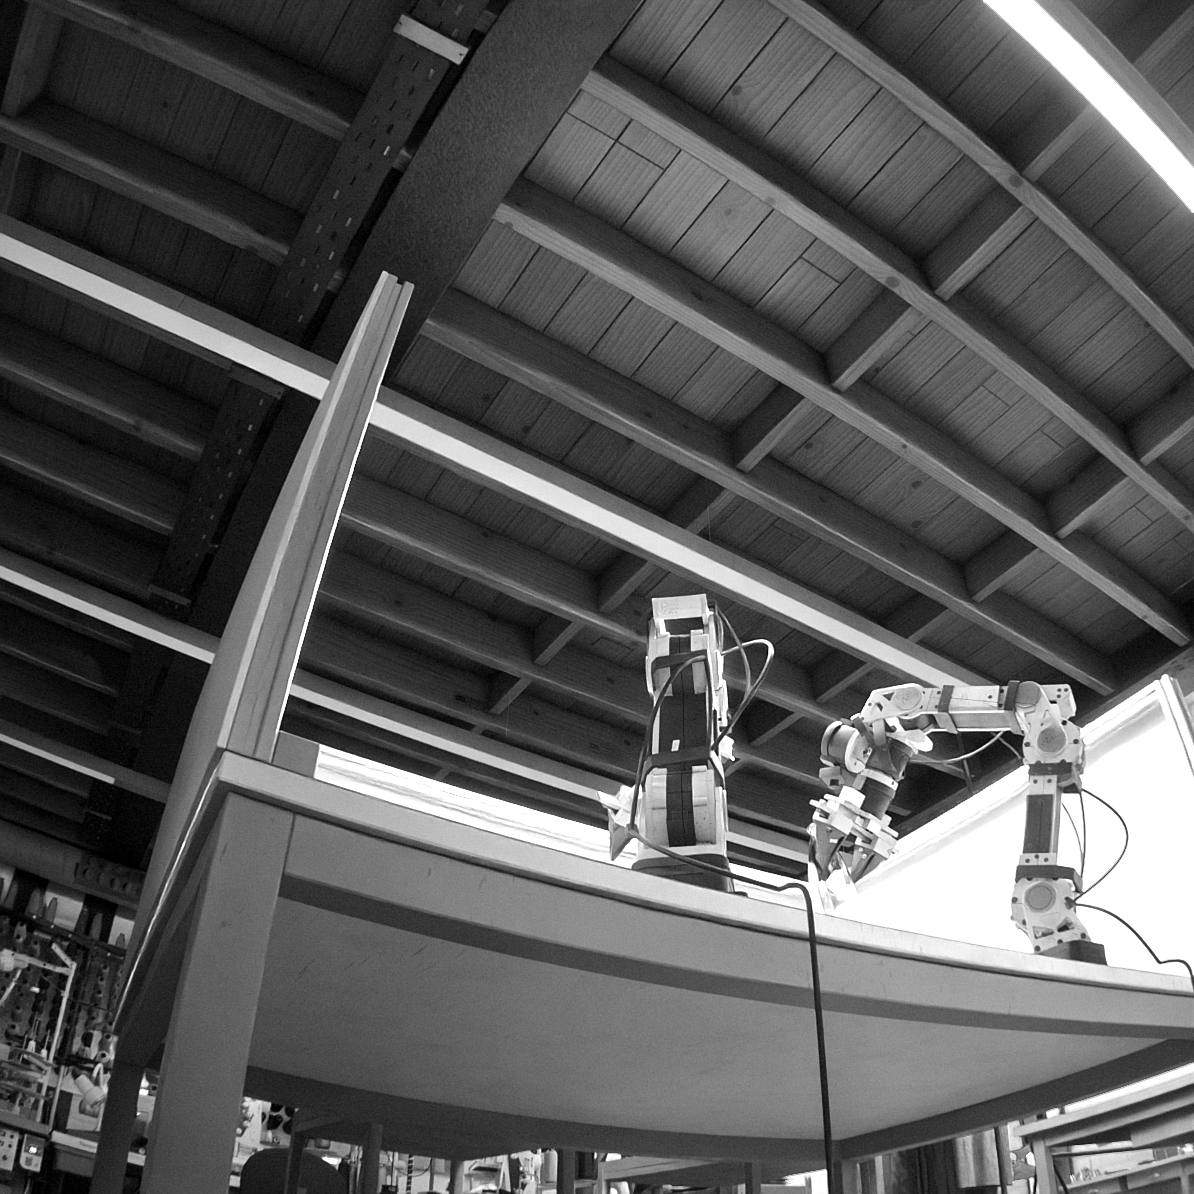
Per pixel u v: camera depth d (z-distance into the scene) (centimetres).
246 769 54.6
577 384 245.8
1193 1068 523.8
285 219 216.3
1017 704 127.6
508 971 78.0
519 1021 90.6
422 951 74.8
